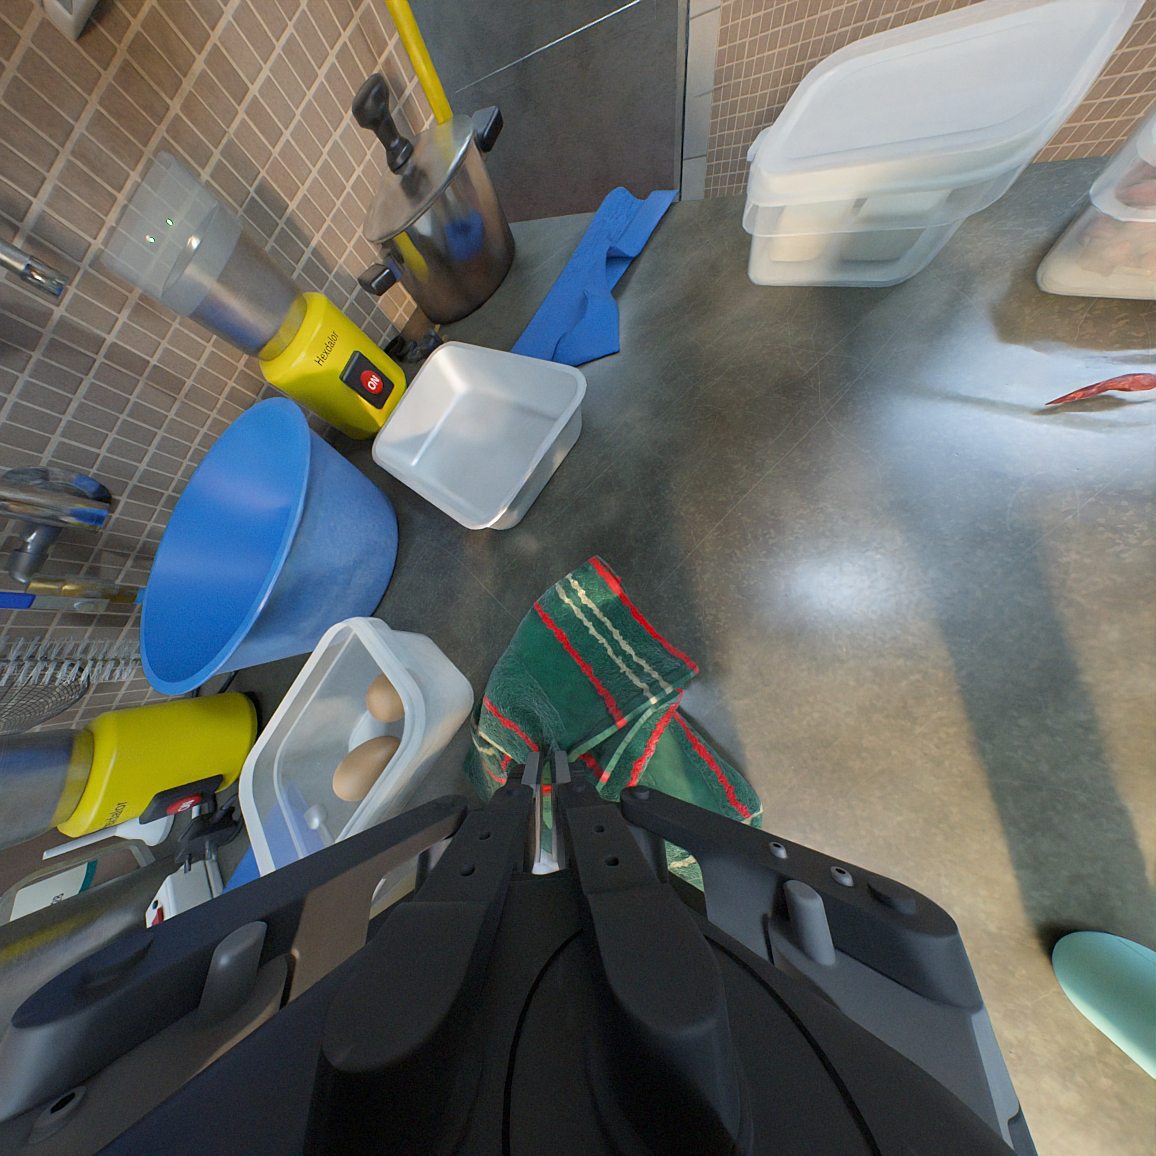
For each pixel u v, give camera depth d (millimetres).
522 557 234
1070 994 96
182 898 273
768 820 143
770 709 152
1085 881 104
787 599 160
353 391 292
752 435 185
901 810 126
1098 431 127
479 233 284
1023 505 131
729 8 551
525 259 321
